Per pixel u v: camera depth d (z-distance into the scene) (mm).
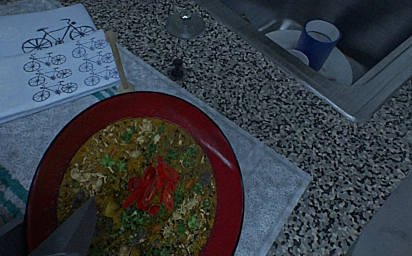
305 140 349
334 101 383
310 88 397
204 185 246
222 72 406
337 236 286
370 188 319
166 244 212
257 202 295
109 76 359
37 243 155
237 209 241
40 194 161
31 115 336
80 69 365
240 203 241
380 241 425
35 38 399
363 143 353
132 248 197
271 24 751
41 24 412
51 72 359
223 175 253
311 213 297
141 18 461
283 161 326
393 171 333
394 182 325
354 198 310
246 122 358
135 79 381
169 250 213
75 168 185
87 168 192
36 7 449
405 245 426
